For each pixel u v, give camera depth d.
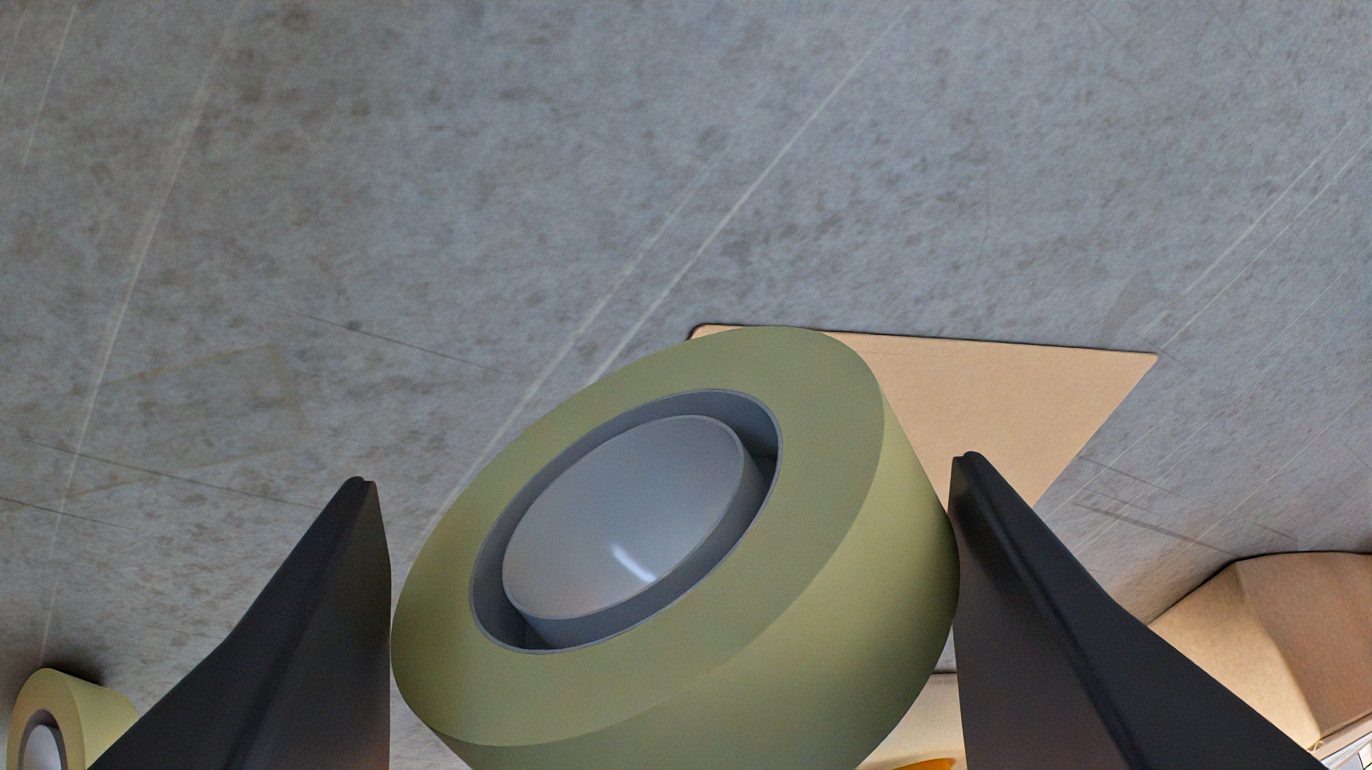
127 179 0.138
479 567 0.115
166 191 0.142
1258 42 0.180
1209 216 0.218
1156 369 0.261
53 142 0.129
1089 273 0.221
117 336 0.159
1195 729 0.072
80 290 0.149
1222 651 0.392
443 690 0.100
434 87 0.144
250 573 0.217
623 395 0.127
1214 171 0.206
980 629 0.103
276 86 0.136
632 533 0.126
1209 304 0.245
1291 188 0.219
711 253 0.185
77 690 0.212
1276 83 0.190
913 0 0.155
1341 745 0.388
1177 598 0.412
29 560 0.192
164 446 0.181
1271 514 0.376
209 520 0.200
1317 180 0.219
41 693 0.218
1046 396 0.251
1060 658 0.083
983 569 0.102
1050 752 0.085
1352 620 0.420
